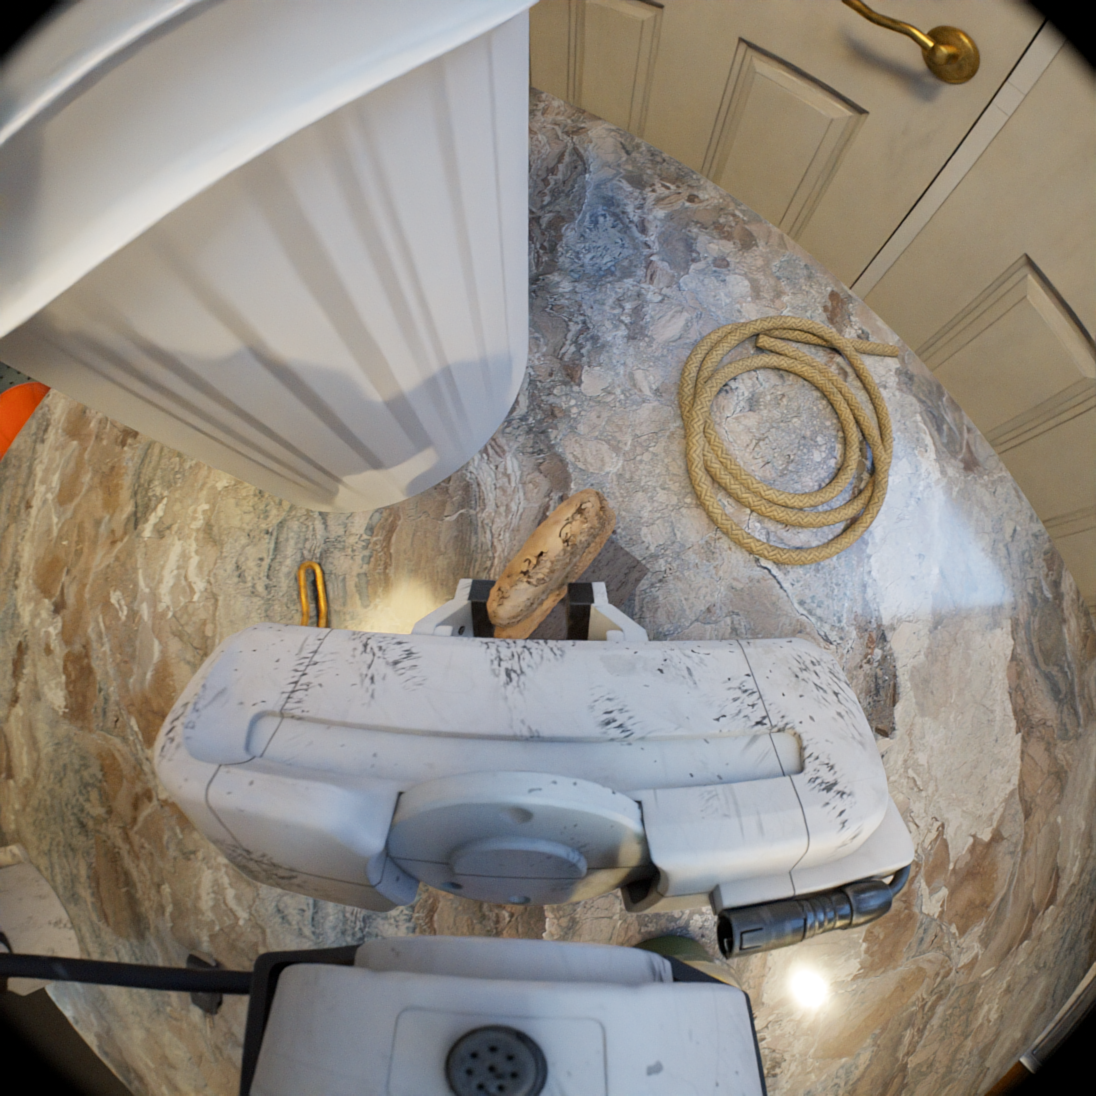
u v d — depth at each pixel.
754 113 0.454
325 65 0.063
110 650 0.308
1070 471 0.388
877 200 0.418
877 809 0.083
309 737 0.105
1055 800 0.260
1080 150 0.160
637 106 0.593
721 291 0.362
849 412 0.326
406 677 0.124
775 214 0.571
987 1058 0.183
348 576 0.319
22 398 0.467
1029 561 0.310
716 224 0.379
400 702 0.116
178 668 0.306
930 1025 0.216
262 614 0.314
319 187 0.092
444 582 0.317
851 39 0.269
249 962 0.254
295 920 0.266
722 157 0.565
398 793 0.094
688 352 0.349
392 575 0.319
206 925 0.260
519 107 0.134
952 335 0.466
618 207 0.383
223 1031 0.232
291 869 0.087
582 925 0.267
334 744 0.105
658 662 0.132
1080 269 0.243
